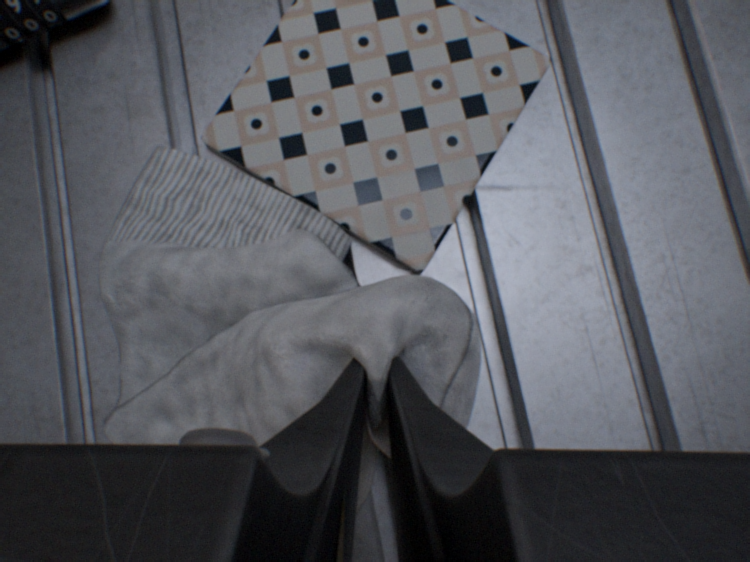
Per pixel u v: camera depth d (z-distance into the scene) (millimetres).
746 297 223
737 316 222
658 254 226
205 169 224
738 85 237
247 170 226
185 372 191
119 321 209
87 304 223
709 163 232
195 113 235
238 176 223
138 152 232
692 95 236
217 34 240
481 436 215
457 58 229
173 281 195
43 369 219
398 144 224
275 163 222
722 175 243
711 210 229
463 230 240
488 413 217
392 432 130
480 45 230
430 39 230
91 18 241
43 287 224
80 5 226
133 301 204
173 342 208
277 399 154
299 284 193
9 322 222
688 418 216
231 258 190
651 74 238
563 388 218
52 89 249
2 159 232
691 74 251
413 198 220
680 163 232
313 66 229
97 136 233
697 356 220
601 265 225
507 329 222
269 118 225
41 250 226
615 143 233
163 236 219
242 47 240
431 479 72
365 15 232
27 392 218
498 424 216
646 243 227
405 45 230
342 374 129
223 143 224
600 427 216
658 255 226
